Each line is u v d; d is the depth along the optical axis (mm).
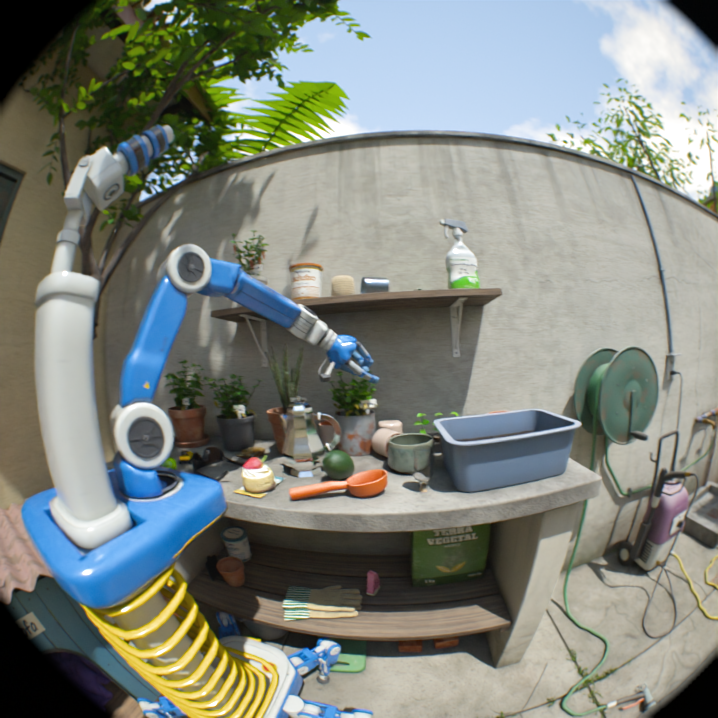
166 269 402
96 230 947
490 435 722
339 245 1026
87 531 158
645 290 934
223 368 1047
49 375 170
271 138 1468
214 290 503
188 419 842
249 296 583
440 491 553
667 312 910
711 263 879
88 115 520
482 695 365
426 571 747
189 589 598
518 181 986
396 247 1013
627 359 735
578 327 961
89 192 295
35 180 368
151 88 636
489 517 468
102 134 716
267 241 1046
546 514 497
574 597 719
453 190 1003
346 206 1028
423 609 636
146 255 1096
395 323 1007
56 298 177
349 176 1031
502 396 977
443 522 473
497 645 541
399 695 427
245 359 1041
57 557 93
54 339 177
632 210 941
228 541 828
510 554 646
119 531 207
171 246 1083
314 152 1045
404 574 830
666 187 899
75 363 208
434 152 1011
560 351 965
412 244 1009
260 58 736
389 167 1022
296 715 238
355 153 1032
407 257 1009
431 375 996
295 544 1014
